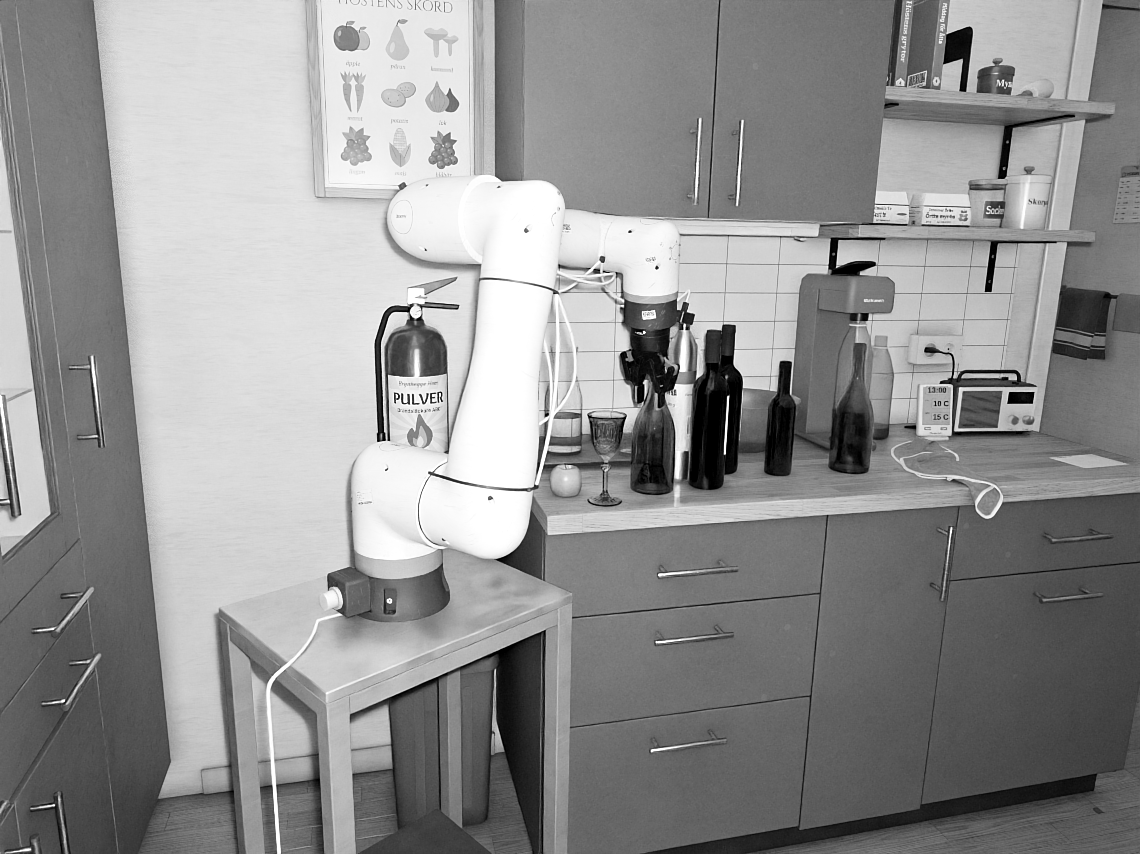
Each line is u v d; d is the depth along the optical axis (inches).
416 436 72.79
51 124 54.91
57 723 52.93
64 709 49.36
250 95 69.34
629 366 63.68
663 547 62.65
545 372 80.71
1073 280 143.19
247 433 75.27
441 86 72.55
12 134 48.83
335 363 75.86
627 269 58.20
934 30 74.47
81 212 60.21
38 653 49.46
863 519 66.65
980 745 75.31
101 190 65.13
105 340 64.69
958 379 87.48
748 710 67.96
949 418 84.90
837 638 68.62
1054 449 81.53
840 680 69.66
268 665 44.74
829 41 66.54
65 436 55.28
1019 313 93.38
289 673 42.92
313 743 83.50
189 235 70.51
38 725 49.06
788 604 66.65
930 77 75.22
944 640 71.53
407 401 72.08
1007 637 73.26
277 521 77.70
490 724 75.90
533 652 65.94
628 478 68.78
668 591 63.60
